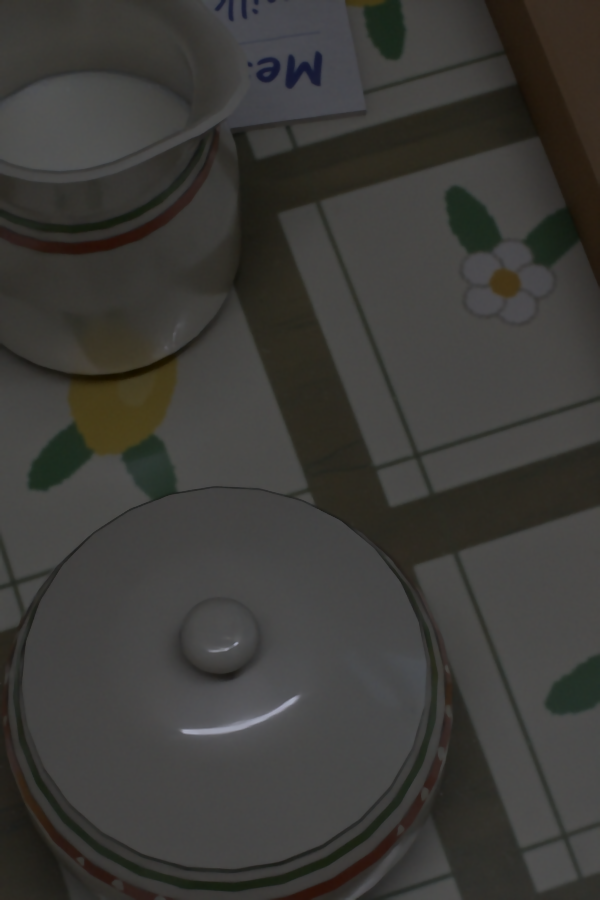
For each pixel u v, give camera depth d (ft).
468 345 2.210
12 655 1.925
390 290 2.229
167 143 1.908
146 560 1.870
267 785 1.812
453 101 2.301
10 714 1.902
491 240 2.246
